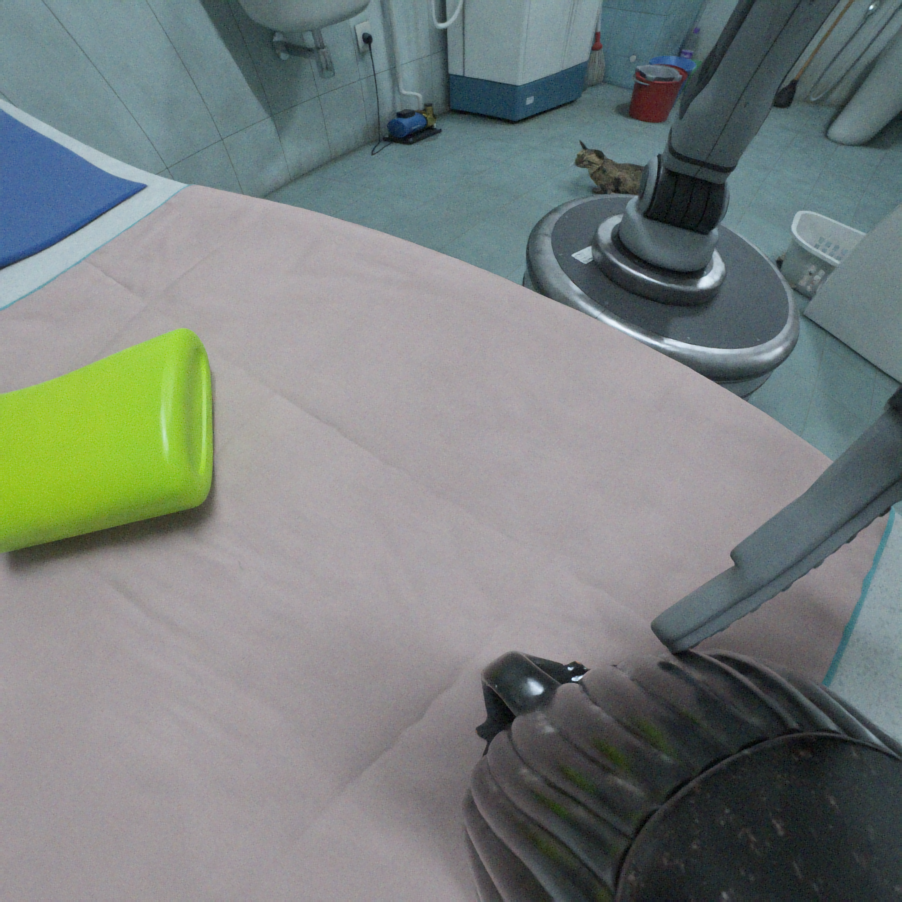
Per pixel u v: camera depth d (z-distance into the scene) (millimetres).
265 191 1666
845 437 1158
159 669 133
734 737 51
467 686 137
